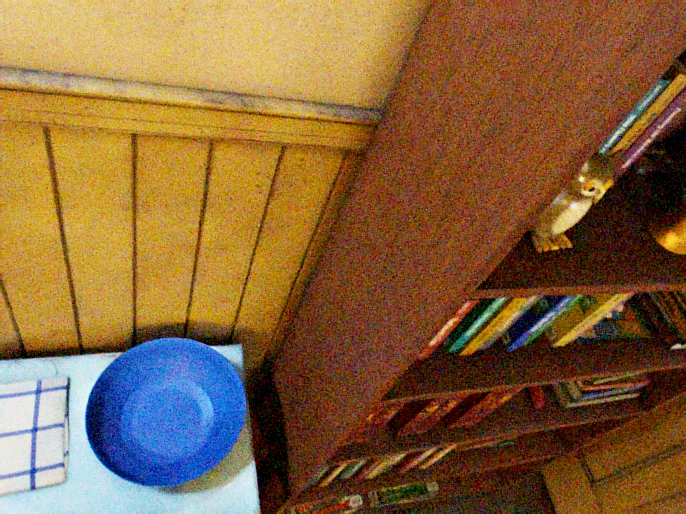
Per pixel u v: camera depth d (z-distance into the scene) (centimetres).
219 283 98.2
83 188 72.2
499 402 104.1
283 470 119.6
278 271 99.6
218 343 116.9
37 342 99.9
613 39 36.8
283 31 61.7
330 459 100.7
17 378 97.0
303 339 105.9
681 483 147.8
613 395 128.8
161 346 101.5
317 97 70.5
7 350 99.7
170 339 101.4
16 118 60.7
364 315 77.4
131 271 89.2
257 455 145.7
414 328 63.3
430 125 60.1
